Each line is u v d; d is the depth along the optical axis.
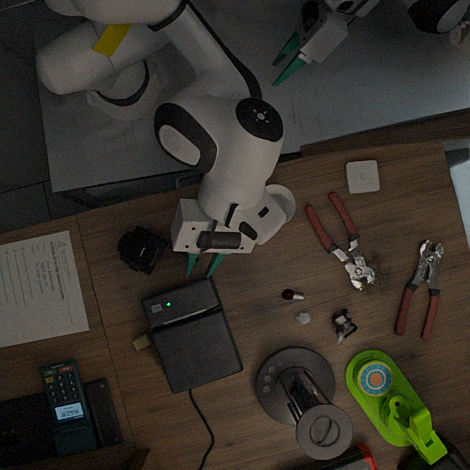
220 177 0.979
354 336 1.464
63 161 1.577
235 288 1.464
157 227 1.466
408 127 0.690
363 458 1.368
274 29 1.598
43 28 1.588
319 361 1.426
